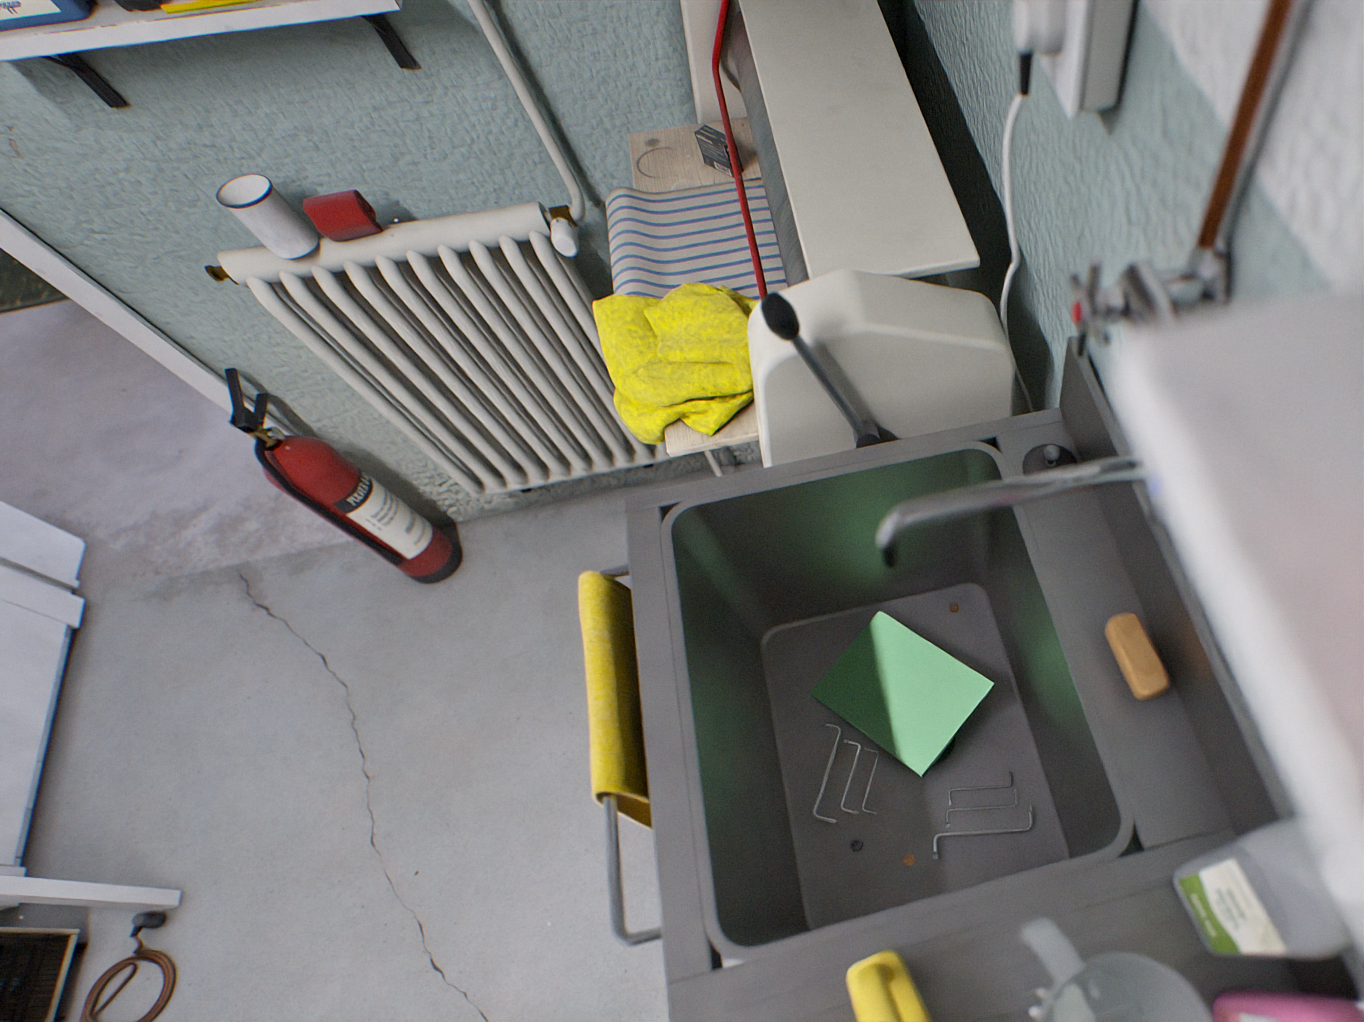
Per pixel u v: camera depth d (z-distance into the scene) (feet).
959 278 3.759
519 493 5.687
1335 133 1.006
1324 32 0.982
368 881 4.645
